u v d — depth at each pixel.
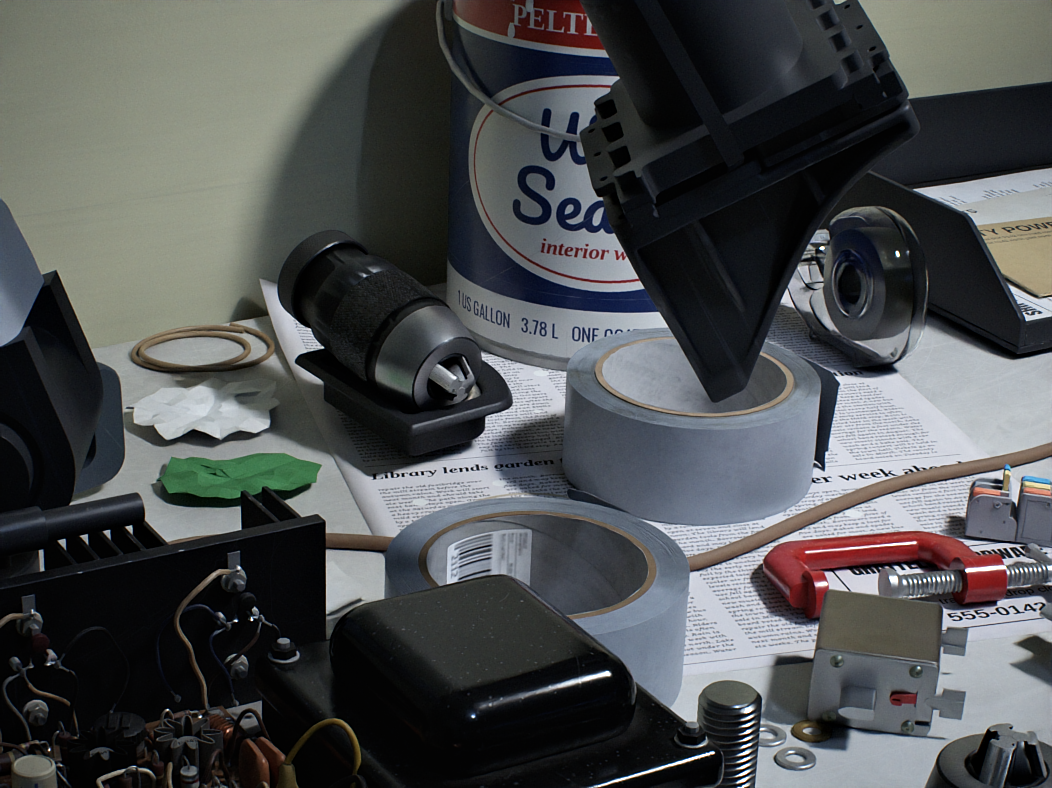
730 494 1.007
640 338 1.079
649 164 0.733
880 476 1.063
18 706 0.709
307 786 0.697
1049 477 1.068
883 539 0.978
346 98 1.243
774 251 0.777
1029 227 1.362
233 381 1.144
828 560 0.970
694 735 0.670
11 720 0.709
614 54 0.742
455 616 0.693
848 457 1.082
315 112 1.236
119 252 1.200
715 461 0.999
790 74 0.737
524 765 0.660
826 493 1.045
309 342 1.187
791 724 0.858
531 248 1.154
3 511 0.756
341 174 1.257
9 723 0.709
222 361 1.160
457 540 0.897
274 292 1.232
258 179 1.231
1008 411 1.139
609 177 0.751
